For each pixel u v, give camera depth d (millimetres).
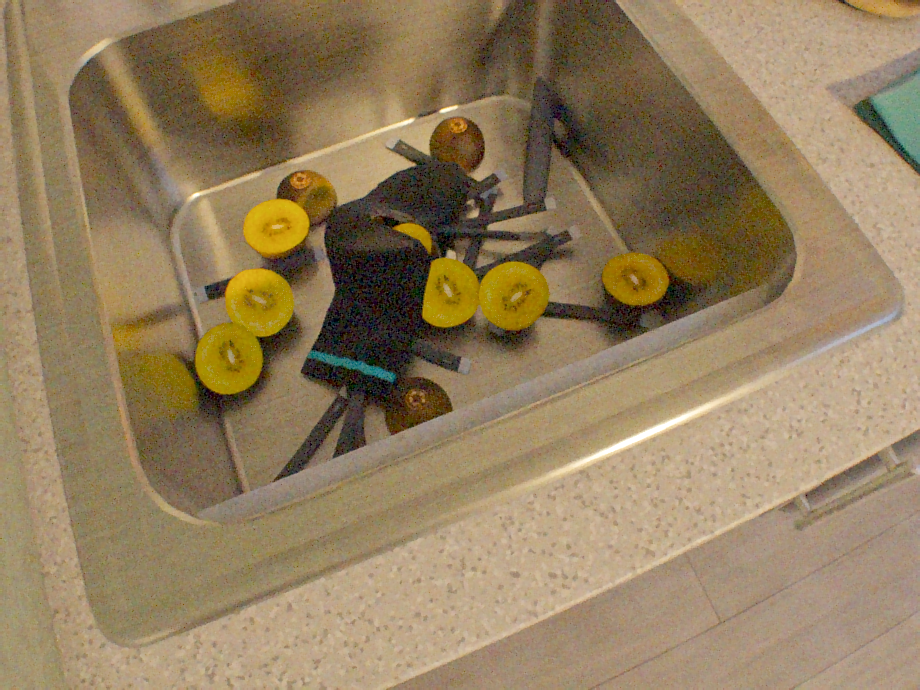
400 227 563
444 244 594
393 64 592
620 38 497
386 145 639
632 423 345
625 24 485
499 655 1123
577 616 1149
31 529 321
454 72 626
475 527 328
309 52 548
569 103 602
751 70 456
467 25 588
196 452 438
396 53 583
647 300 531
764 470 339
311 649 304
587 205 614
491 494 330
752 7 485
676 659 1117
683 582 1171
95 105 483
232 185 623
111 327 376
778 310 374
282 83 562
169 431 404
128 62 488
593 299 574
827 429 348
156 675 297
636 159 535
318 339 552
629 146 538
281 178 626
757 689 1094
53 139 427
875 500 1228
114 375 359
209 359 510
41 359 364
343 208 571
